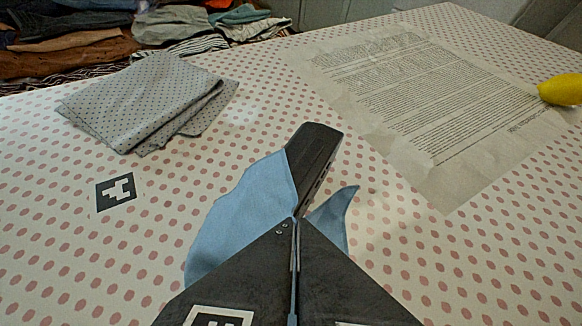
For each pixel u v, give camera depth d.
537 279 0.216
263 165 0.194
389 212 0.253
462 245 0.233
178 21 0.780
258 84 0.391
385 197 0.264
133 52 0.678
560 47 0.539
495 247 0.234
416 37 0.536
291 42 0.492
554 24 1.131
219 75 0.402
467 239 0.237
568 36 1.146
